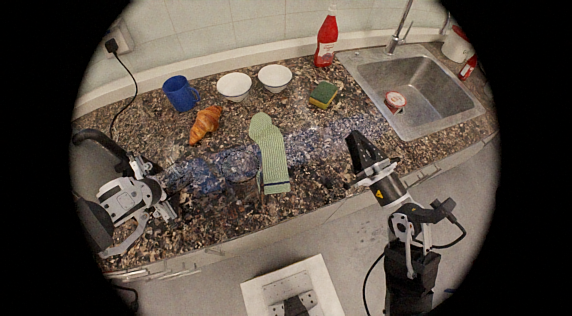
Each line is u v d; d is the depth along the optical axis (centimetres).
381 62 79.2
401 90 94.8
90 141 38.2
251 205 46.3
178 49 63.8
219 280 112.5
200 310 103.1
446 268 114.8
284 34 73.3
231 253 93.5
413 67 88.1
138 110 61.8
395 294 31.1
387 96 76.6
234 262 118.3
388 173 33.2
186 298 106.0
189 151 53.8
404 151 55.2
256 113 61.5
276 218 44.9
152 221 43.5
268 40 73.3
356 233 128.8
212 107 57.1
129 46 52.8
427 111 87.8
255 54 70.8
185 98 57.6
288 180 49.4
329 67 74.7
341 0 67.8
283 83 66.7
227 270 115.7
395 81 92.4
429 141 57.4
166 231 42.5
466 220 131.9
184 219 44.1
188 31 60.1
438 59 83.4
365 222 132.7
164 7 51.0
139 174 34.5
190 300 105.6
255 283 73.8
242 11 61.0
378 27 83.2
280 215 45.3
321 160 53.1
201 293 108.1
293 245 124.5
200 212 45.1
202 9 56.1
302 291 71.8
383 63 80.0
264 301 70.5
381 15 78.0
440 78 81.6
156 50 61.0
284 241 125.7
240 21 63.7
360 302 107.2
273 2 61.7
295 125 59.3
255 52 70.6
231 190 48.2
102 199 23.1
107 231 19.3
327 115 61.6
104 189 23.1
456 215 134.3
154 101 64.0
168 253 40.1
